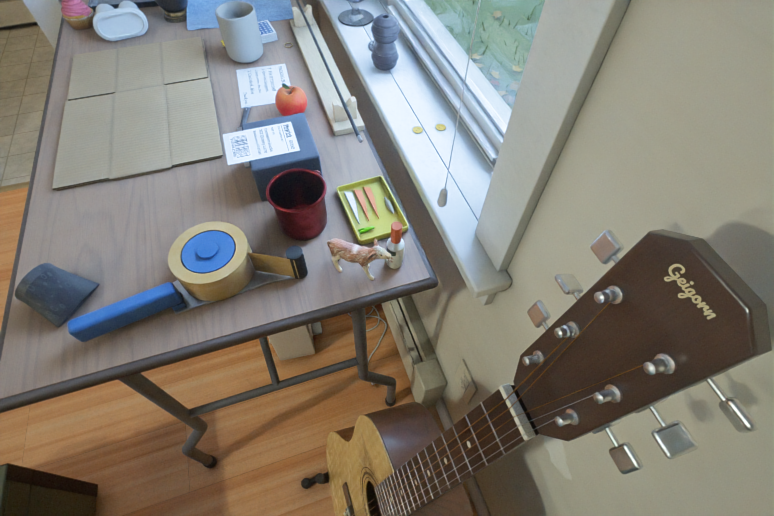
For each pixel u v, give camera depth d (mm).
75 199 713
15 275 627
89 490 1063
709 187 293
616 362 251
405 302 1227
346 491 844
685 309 211
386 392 1276
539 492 709
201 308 601
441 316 996
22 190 1712
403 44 958
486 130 738
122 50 962
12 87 2102
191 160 762
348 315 1421
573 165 420
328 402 1256
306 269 624
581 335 273
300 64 957
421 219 951
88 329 538
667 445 242
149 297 557
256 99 879
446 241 655
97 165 750
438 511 592
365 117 1216
